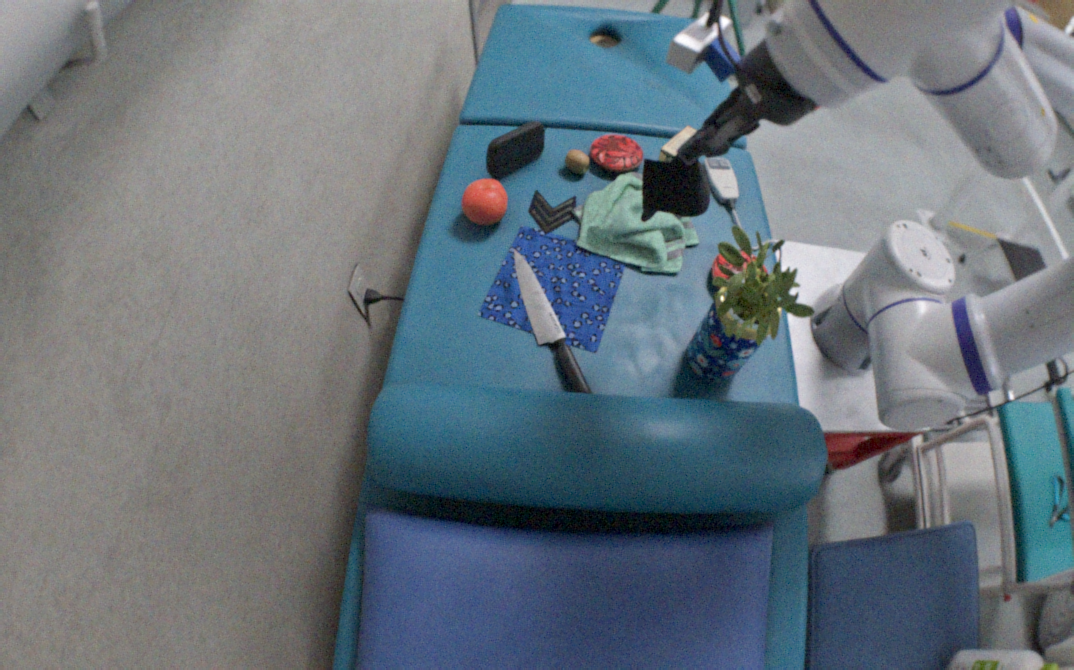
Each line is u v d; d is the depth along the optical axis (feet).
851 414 2.649
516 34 3.991
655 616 1.570
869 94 6.849
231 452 1.942
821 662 1.901
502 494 1.805
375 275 3.641
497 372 2.422
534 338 2.508
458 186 3.031
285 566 2.386
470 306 2.605
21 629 0.679
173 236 1.489
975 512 2.946
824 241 5.172
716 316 2.001
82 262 1.066
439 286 2.670
